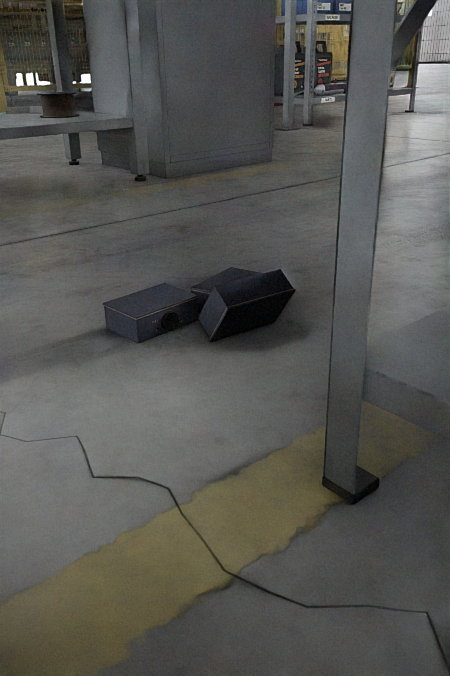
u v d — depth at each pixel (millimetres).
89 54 2204
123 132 2021
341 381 534
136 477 611
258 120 2243
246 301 850
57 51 2183
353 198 468
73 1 4097
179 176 2100
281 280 894
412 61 6124
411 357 528
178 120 2025
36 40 4288
